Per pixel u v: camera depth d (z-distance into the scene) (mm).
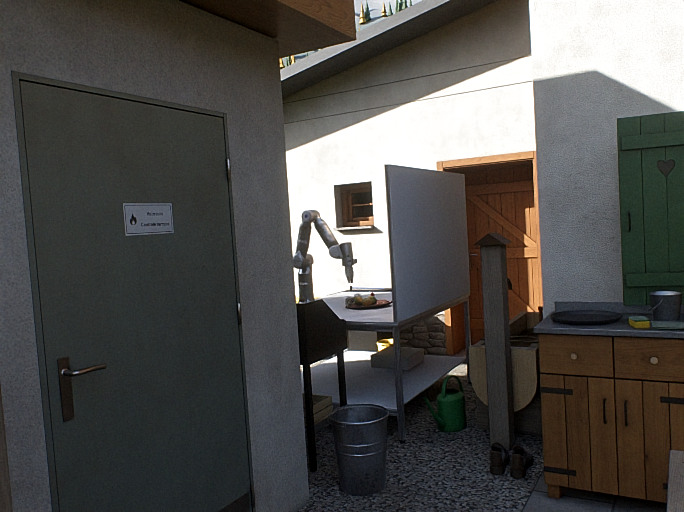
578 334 2891
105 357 2096
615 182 3275
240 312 2715
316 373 5028
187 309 2448
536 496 3086
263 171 2919
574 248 3409
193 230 2490
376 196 6675
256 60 2894
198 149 2529
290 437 3056
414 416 4469
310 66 6389
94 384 2054
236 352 2707
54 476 1913
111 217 2134
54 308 1932
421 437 4029
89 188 2058
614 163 3270
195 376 2477
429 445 3877
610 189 3290
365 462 3194
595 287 3369
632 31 3175
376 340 6198
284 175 3072
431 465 3561
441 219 4626
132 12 2242
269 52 2988
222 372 2622
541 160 3461
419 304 4192
